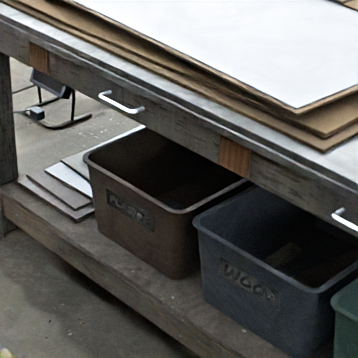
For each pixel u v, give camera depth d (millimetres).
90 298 2692
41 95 3881
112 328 2576
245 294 2226
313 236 2658
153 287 2433
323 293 2065
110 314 2630
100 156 2574
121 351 2492
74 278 2774
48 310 2636
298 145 1764
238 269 2199
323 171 1702
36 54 2320
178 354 2489
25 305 2651
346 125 1802
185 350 2504
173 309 2362
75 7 2333
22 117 3698
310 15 2208
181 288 2433
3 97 2727
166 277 2474
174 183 2857
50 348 2492
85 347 2501
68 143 3517
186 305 2371
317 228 2692
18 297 2683
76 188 2789
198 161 2907
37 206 2762
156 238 2422
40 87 3951
